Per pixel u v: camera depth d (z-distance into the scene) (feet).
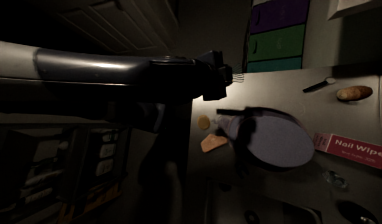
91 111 1.099
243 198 2.157
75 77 0.475
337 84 1.398
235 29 4.804
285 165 1.148
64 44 7.340
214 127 1.781
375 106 1.307
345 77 1.388
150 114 1.912
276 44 2.583
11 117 3.702
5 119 3.637
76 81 0.480
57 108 0.900
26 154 3.966
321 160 1.370
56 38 7.352
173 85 0.517
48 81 0.475
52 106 0.878
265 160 1.201
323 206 1.340
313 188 1.370
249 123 1.284
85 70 0.474
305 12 2.495
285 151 1.159
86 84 0.487
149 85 0.539
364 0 0.869
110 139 5.383
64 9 3.913
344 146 1.183
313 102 1.439
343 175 1.317
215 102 1.817
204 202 1.719
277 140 1.188
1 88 0.482
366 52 1.507
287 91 1.528
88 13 3.886
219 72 0.800
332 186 1.332
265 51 2.636
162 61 0.493
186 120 4.201
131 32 4.409
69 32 7.836
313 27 2.380
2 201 3.799
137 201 5.468
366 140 1.298
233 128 1.679
